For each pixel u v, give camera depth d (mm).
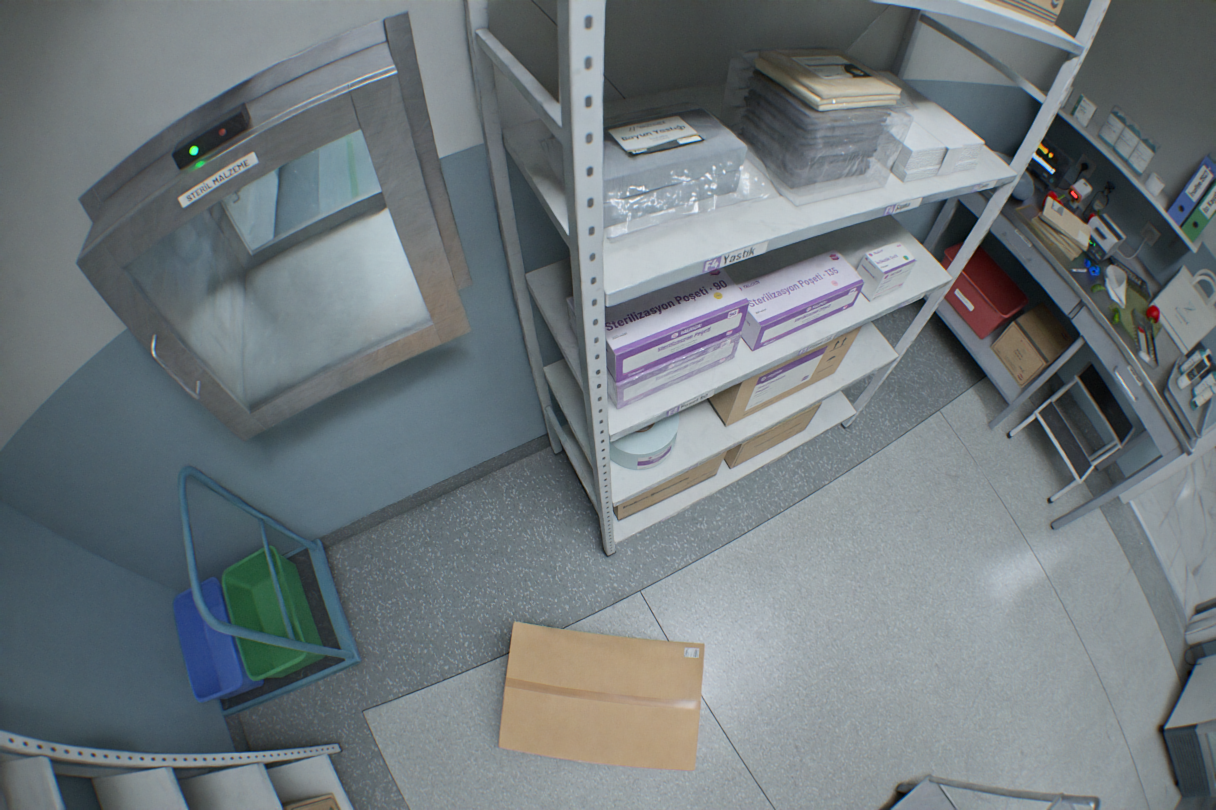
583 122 395
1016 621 1644
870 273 1111
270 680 1194
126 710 646
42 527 581
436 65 636
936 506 1881
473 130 778
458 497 1767
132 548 930
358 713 1334
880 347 1580
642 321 857
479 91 681
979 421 2098
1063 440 1817
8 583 356
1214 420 1306
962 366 2245
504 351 1332
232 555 1295
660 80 878
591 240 523
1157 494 1971
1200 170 885
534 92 473
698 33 813
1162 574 1730
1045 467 2005
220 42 374
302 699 1313
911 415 2082
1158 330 1331
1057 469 2004
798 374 1353
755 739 1434
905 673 1552
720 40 847
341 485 1382
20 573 422
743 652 1582
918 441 2022
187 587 1249
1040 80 1404
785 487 1884
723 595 1676
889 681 1538
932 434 2044
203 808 655
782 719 1470
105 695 587
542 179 715
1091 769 1265
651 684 1207
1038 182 1666
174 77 357
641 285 655
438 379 1272
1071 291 1414
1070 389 2119
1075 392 2092
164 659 961
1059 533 1841
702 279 914
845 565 1749
